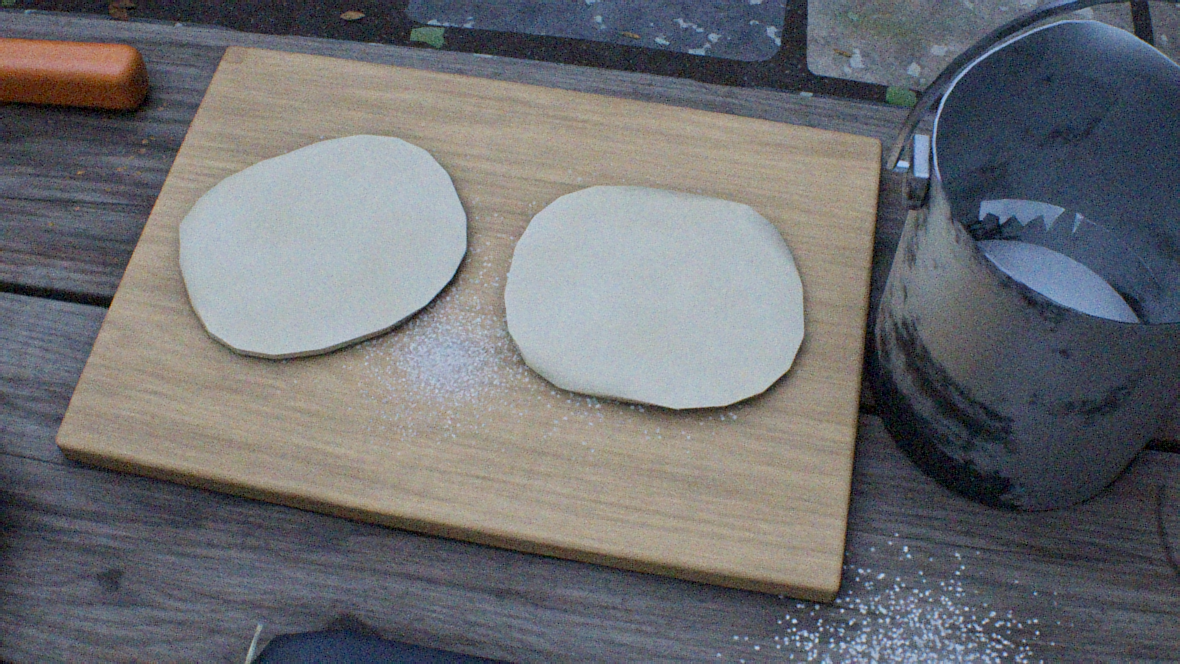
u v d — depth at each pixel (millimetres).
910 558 576
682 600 565
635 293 611
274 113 683
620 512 567
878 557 576
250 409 591
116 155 691
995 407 529
